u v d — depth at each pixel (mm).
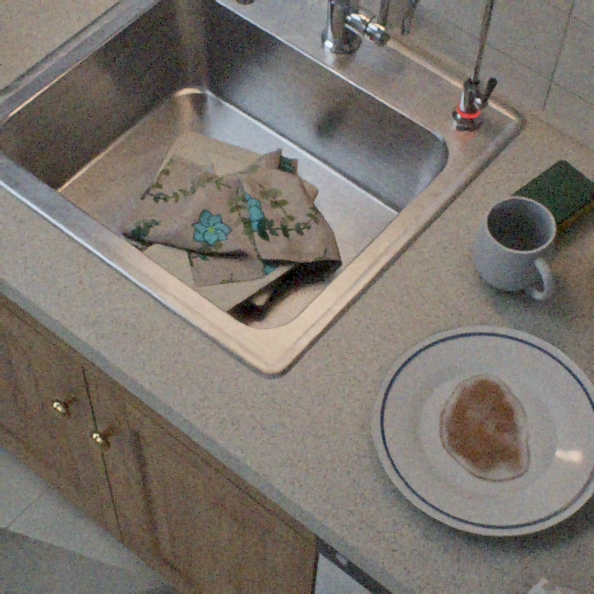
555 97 1540
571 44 1464
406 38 1644
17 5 1656
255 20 1652
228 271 1590
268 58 1679
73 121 1656
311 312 1400
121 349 1368
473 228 1475
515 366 1358
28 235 1449
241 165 1700
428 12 1589
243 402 1336
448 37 1595
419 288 1425
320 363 1366
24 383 1798
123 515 1920
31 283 1412
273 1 1673
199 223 1604
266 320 1597
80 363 1565
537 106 1572
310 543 1451
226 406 1333
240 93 1770
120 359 1361
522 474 1294
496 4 1501
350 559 1280
